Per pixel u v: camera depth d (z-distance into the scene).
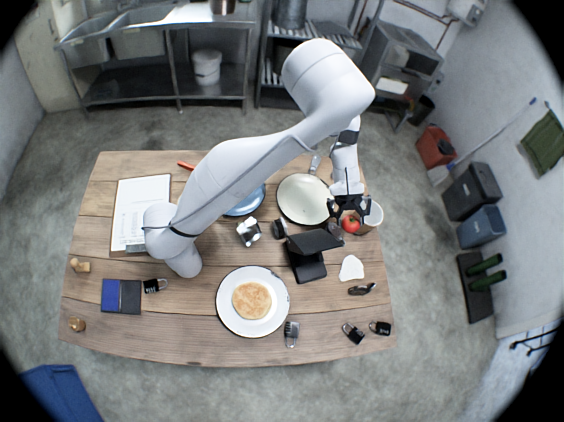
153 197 0.834
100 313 0.611
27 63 1.308
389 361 1.298
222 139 2.010
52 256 1.303
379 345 0.682
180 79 2.055
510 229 1.473
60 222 1.438
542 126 1.016
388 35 1.590
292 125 2.201
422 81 1.853
